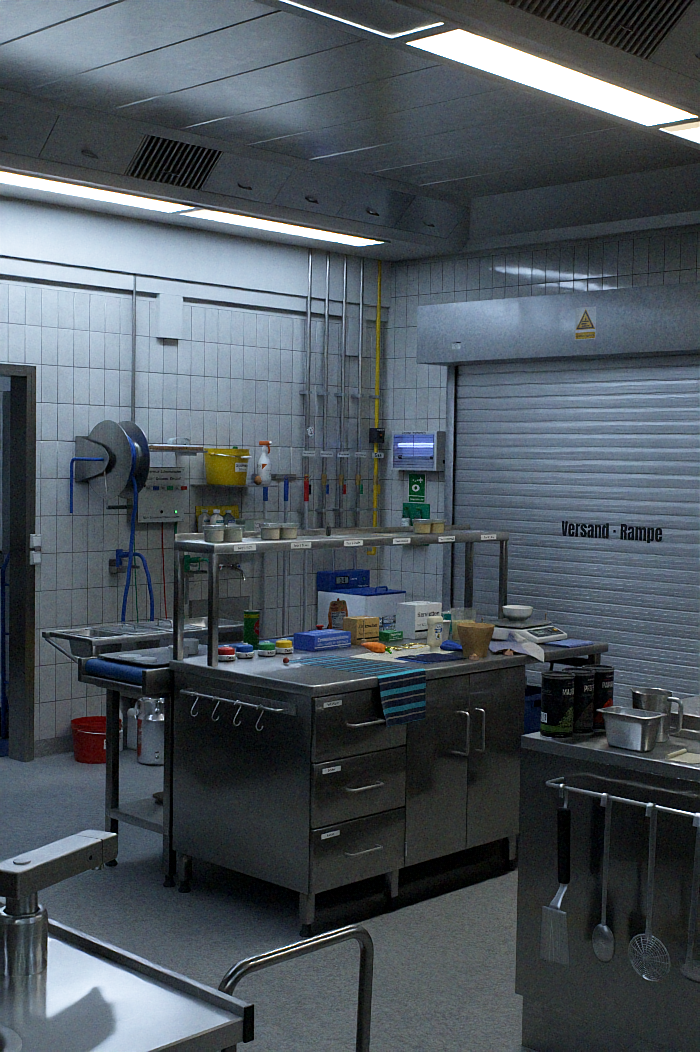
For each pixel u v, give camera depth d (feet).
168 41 17.775
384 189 26.374
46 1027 6.174
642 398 26.199
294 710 15.911
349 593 29.087
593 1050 12.540
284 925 16.366
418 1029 13.439
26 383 24.466
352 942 15.829
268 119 21.748
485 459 28.880
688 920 11.790
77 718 25.359
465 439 29.231
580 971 12.579
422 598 30.400
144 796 22.471
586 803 12.490
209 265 27.081
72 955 7.067
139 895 17.395
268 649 17.874
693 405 25.458
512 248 28.463
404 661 17.649
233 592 28.178
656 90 16.399
